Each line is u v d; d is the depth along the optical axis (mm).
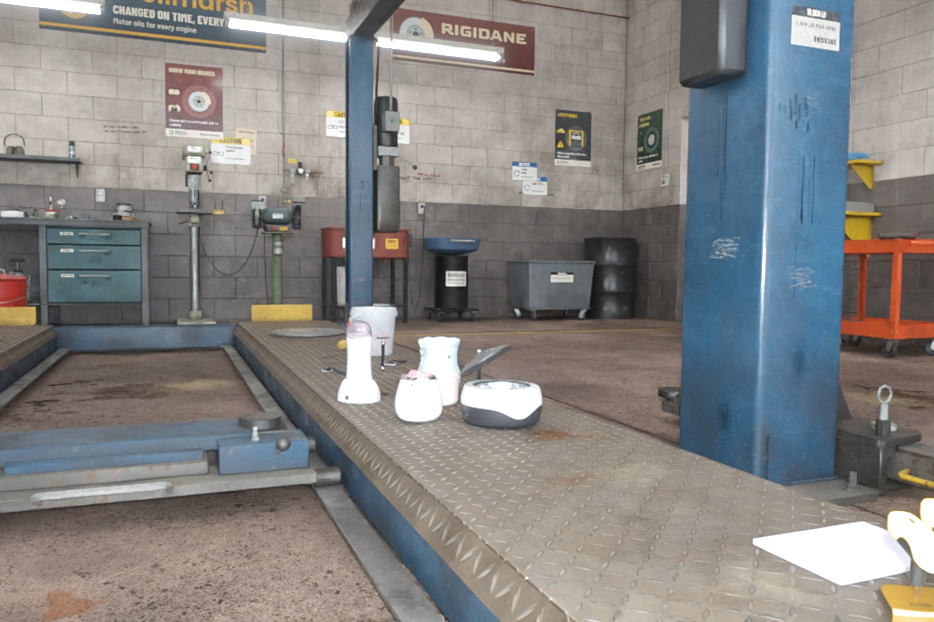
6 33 6366
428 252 7877
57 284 5982
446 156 7884
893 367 4286
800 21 1779
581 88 8422
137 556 1410
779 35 1759
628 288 8103
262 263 7261
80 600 1224
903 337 4697
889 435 1841
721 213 1917
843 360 4595
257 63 7129
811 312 1849
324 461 2106
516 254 8254
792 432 1850
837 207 1859
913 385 3619
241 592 1260
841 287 1882
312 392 2295
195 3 6894
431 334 6055
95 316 6754
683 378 2068
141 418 2664
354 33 4914
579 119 8435
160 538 1504
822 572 932
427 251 7872
